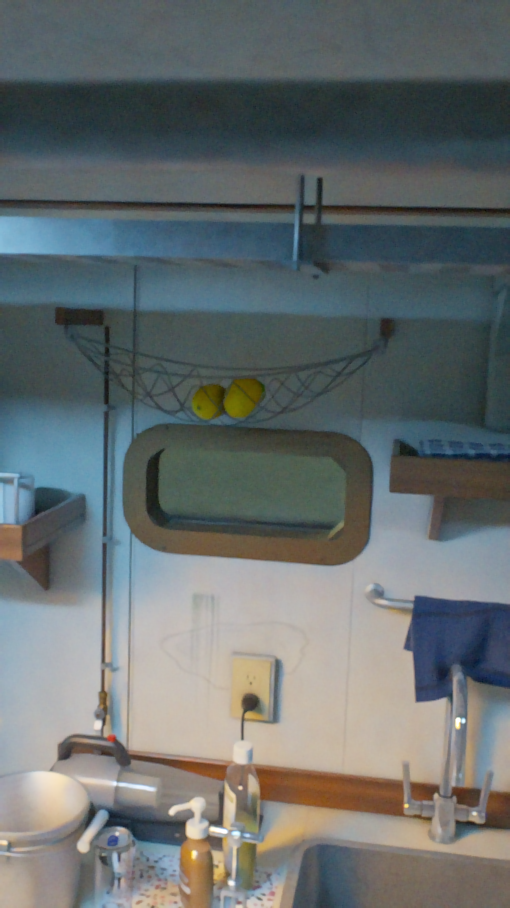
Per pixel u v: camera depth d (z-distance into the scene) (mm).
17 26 421
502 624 1603
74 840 1399
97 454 1755
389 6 376
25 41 444
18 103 257
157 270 1687
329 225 704
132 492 1747
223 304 1676
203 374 1700
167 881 1518
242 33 419
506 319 1507
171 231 724
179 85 254
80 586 1798
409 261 698
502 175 252
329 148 247
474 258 690
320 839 1656
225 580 1749
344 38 421
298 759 1776
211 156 255
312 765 1773
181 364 1650
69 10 396
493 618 1603
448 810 1655
